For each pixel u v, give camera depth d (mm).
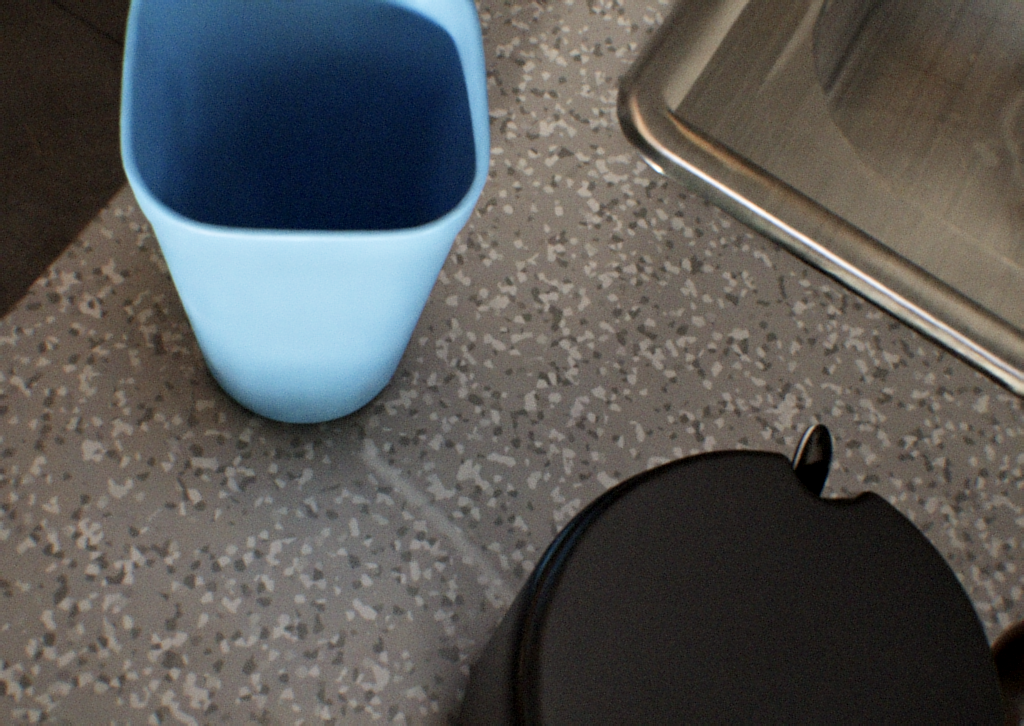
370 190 290
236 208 290
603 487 304
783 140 356
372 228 300
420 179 272
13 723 258
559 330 320
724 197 343
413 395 306
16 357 292
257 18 245
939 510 318
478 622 285
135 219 312
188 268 221
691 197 345
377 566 286
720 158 347
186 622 274
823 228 344
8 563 272
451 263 323
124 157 204
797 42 373
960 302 342
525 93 350
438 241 215
